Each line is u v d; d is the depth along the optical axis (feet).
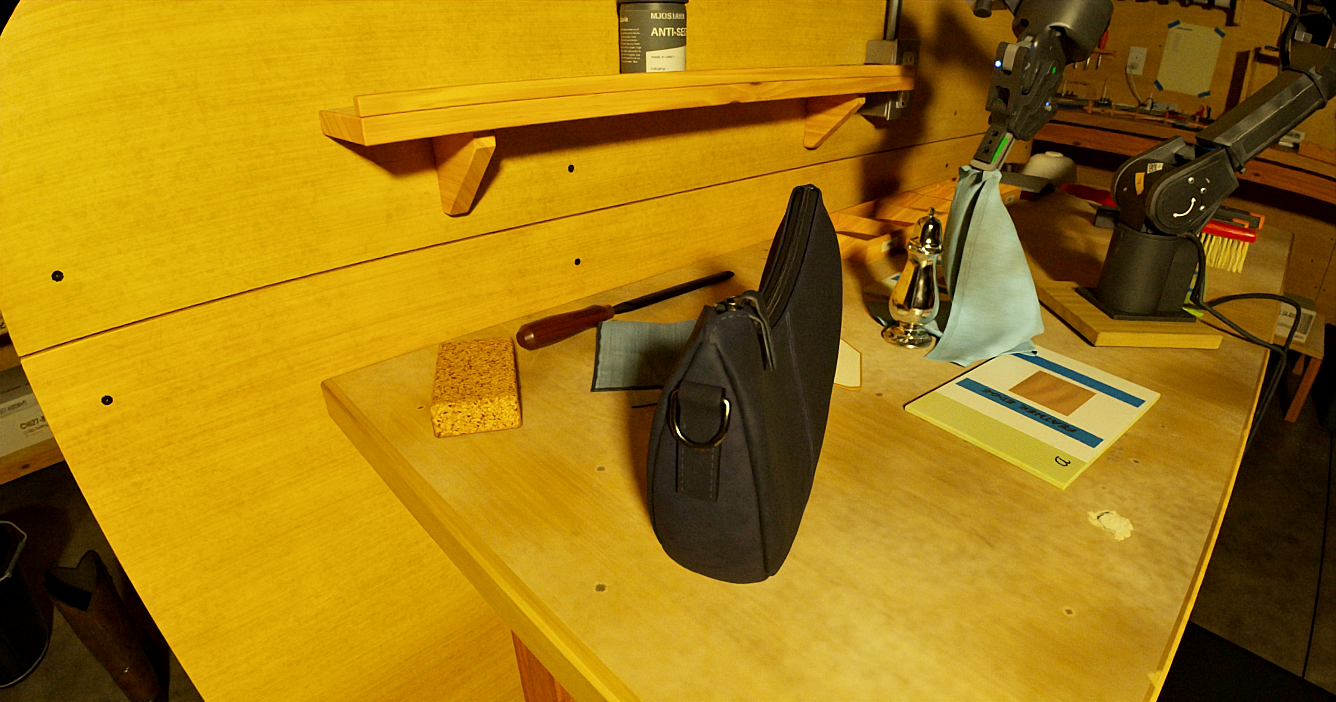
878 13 2.977
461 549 1.253
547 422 1.606
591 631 1.050
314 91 1.528
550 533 1.255
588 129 2.129
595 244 2.325
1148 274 1.979
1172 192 1.814
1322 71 1.600
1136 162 1.987
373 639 2.266
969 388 1.728
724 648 1.021
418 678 2.487
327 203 1.653
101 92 1.213
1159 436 1.545
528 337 1.900
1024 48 1.592
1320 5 1.520
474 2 1.715
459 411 1.510
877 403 1.691
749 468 0.799
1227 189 1.784
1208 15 7.277
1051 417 1.597
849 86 2.486
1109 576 1.137
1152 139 6.836
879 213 3.290
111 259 1.346
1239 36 7.090
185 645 1.773
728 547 0.891
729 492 0.819
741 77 2.071
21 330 1.252
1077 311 2.088
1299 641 3.983
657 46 1.919
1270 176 6.054
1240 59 7.190
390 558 2.198
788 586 1.137
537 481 1.398
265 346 1.671
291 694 2.096
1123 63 8.290
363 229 1.745
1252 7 6.820
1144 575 1.134
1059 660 0.981
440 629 2.478
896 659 0.998
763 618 1.074
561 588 1.131
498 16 1.777
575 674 1.012
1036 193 3.797
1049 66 1.671
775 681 0.967
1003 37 3.979
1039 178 4.038
